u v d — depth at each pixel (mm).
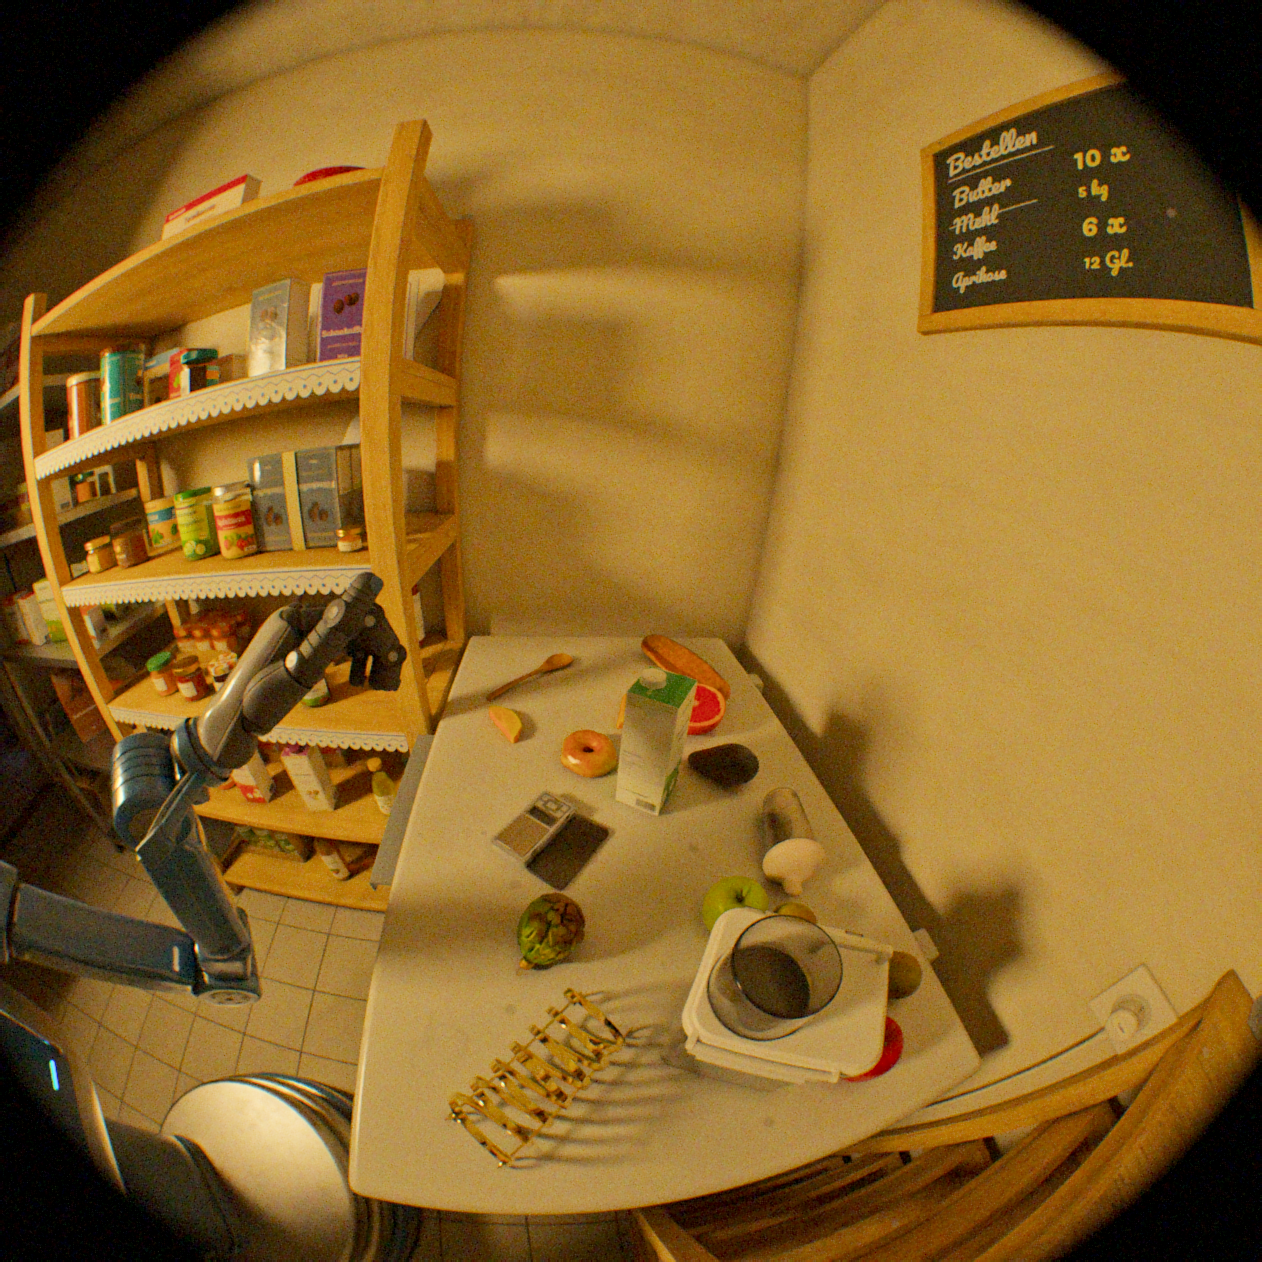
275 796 853
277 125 289
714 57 381
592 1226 355
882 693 641
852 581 723
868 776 660
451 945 366
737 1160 185
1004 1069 235
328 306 424
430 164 495
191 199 315
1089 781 273
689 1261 107
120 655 864
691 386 862
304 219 323
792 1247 124
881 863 594
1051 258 208
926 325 435
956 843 449
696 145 548
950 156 249
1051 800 318
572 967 366
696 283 741
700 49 365
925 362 474
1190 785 157
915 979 299
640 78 424
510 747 670
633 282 727
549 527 977
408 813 533
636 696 499
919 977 301
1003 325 316
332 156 410
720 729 762
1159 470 184
